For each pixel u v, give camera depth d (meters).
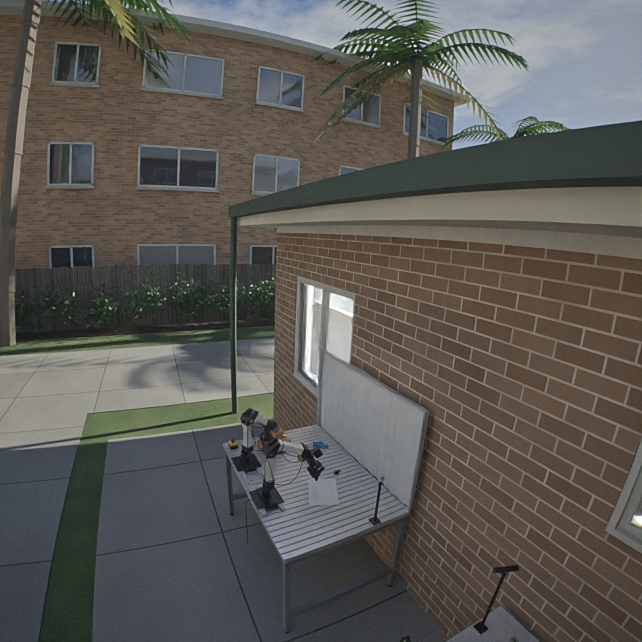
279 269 4.648
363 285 2.893
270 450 2.268
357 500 2.452
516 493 1.656
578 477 1.359
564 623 1.330
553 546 1.441
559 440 1.454
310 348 3.961
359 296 2.956
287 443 2.345
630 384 1.174
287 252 4.364
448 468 2.107
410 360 2.415
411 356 2.404
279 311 4.727
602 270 1.263
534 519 1.549
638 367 1.146
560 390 1.455
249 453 2.736
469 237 1.896
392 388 2.611
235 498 3.205
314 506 2.375
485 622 1.559
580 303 1.360
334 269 3.316
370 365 2.861
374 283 2.753
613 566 1.169
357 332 3.014
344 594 2.261
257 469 2.704
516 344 1.666
